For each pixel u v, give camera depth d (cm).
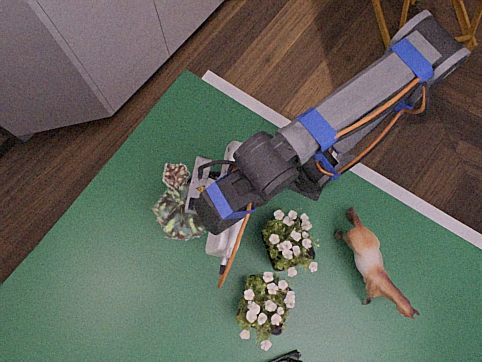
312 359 75.8
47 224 172.1
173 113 90.1
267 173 44.2
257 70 197.1
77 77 147.2
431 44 48.5
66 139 183.7
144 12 154.0
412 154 186.1
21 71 137.1
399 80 47.2
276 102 192.3
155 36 169.7
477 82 197.8
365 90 47.1
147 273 79.6
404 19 174.4
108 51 150.6
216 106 90.9
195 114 90.2
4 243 169.4
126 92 177.9
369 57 200.8
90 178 178.6
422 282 80.6
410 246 82.6
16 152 181.2
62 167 179.7
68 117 171.7
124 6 142.9
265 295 64.5
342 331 77.4
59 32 126.5
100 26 139.1
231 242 56.0
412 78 47.9
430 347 77.1
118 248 80.9
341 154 69.1
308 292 79.4
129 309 77.6
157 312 77.5
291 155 44.9
